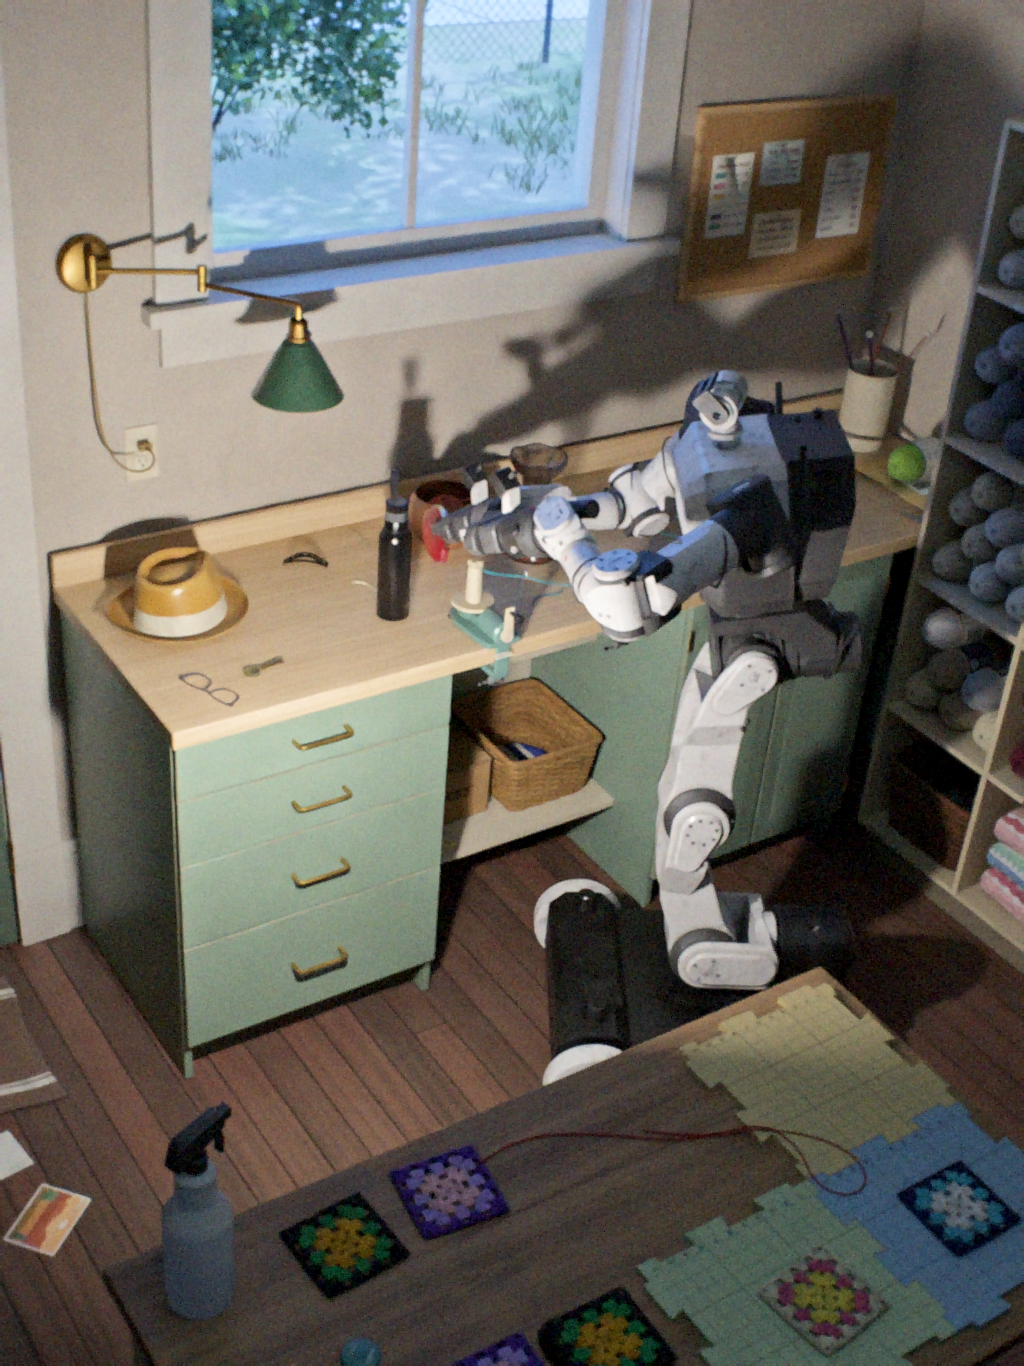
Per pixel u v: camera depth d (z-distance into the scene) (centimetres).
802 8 380.6
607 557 274.6
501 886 417.3
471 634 338.6
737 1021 269.4
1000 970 404.1
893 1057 264.9
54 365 324.6
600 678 405.7
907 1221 237.2
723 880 425.6
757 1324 220.9
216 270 341.1
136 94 307.2
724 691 318.9
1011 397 365.1
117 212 316.5
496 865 424.1
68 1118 344.2
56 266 314.3
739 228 400.7
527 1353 211.4
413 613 346.6
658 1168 243.9
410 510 367.5
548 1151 245.2
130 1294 218.9
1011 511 378.1
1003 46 384.0
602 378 402.1
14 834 370.3
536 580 344.6
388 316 358.8
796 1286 225.8
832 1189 241.4
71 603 340.0
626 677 396.4
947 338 421.6
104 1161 335.6
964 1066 375.8
